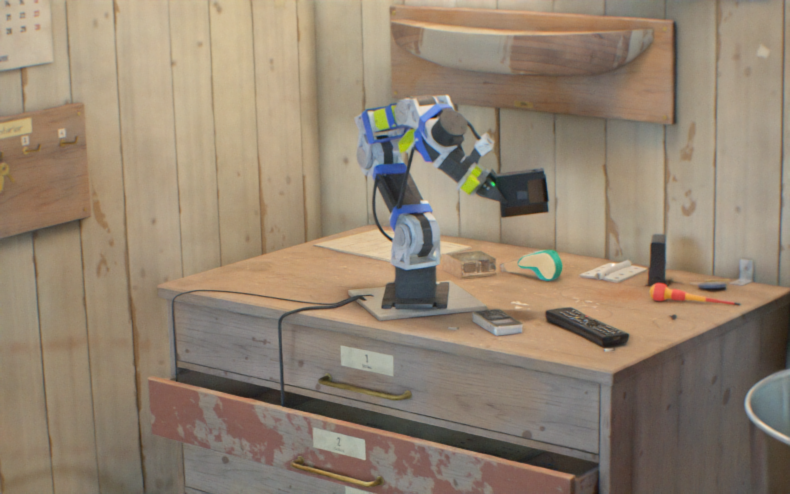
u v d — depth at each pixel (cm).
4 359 363.3
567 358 309.2
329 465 340.6
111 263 381.8
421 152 332.2
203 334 367.6
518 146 388.7
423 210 344.1
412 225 340.4
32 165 357.2
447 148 328.5
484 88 388.2
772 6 338.8
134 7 373.0
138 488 400.5
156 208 389.2
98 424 387.4
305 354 349.8
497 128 391.1
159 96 383.6
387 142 349.3
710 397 333.7
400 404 336.7
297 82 417.2
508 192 332.5
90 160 371.7
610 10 363.8
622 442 310.3
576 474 338.6
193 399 361.3
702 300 341.9
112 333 385.8
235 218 409.3
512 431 320.6
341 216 428.2
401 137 349.6
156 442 402.4
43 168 359.6
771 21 339.9
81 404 382.3
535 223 391.1
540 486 308.0
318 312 344.8
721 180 357.2
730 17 345.7
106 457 391.0
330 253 393.7
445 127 324.4
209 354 367.9
